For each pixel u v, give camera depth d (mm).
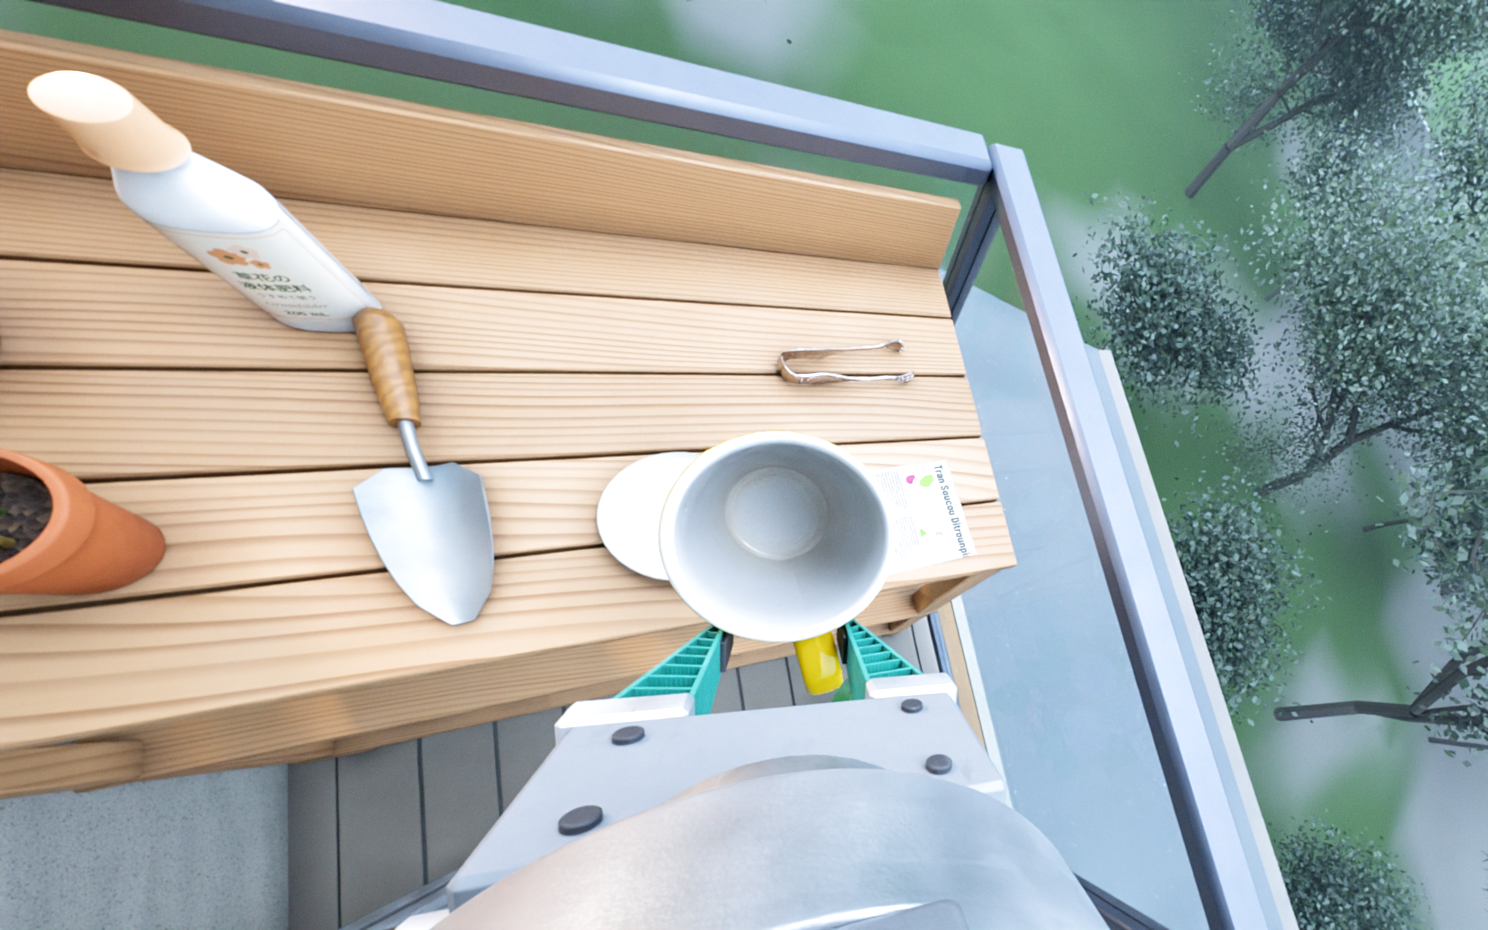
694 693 148
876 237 617
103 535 313
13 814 518
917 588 932
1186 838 473
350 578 385
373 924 592
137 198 307
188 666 343
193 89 355
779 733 122
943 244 653
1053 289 569
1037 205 595
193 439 372
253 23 344
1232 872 460
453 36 382
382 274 443
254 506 375
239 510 371
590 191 485
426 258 460
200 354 385
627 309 518
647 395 503
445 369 445
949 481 613
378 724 615
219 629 353
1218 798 476
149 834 622
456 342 452
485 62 393
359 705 613
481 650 404
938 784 66
